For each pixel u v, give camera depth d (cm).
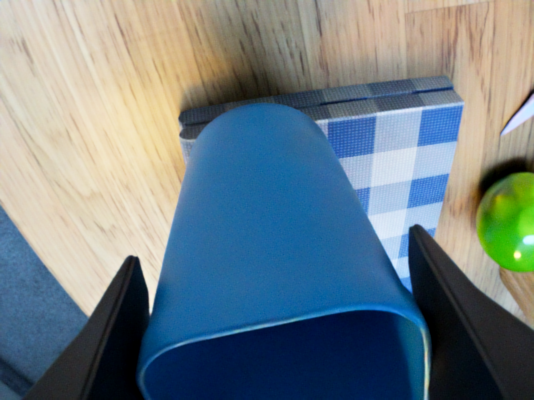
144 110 21.1
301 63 21.1
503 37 22.0
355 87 22.3
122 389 9.9
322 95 22.0
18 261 153.8
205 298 10.3
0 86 18.3
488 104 24.8
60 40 17.7
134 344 11.0
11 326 178.1
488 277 36.8
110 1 17.2
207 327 9.7
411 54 21.9
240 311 9.8
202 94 21.2
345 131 21.6
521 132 26.7
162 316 10.4
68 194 23.2
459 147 26.5
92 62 18.8
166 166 23.4
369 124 21.6
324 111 21.4
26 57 17.8
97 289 28.6
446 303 10.1
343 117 21.1
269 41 20.1
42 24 17.0
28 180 22.0
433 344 11.3
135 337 11.2
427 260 11.2
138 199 24.5
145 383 10.5
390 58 21.8
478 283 37.0
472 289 10.0
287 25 19.7
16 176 21.7
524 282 33.1
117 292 10.9
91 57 18.7
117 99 20.3
